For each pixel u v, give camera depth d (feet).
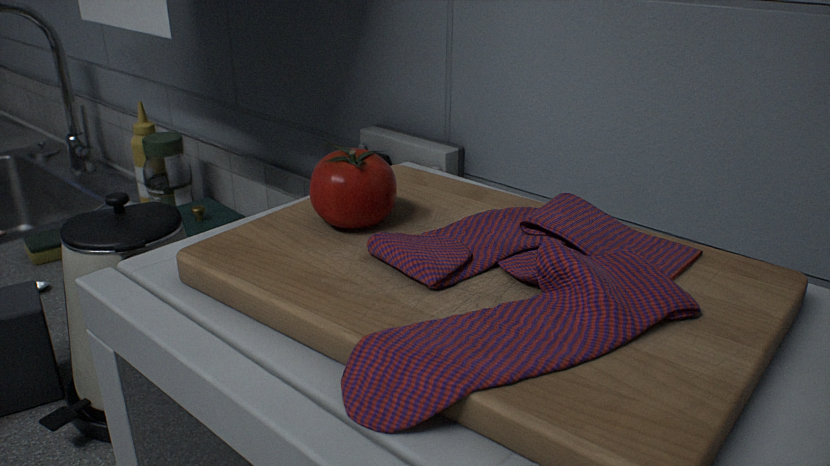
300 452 1.141
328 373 1.307
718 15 1.966
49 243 3.640
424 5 2.675
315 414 1.210
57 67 4.594
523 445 1.092
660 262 1.536
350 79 3.089
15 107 6.100
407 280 1.486
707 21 1.991
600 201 2.412
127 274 1.692
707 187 2.140
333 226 1.741
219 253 1.603
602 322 1.277
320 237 1.682
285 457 1.184
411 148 2.795
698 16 2.003
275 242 1.656
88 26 4.701
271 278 1.494
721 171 2.095
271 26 3.355
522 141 2.559
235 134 3.868
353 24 2.970
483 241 1.620
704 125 2.087
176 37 3.977
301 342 1.388
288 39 3.298
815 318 1.486
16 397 2.536
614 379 1.172
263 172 3.741
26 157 5.203
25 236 3.719
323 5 3.061
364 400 1.195
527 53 2.429
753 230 2.084
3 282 3.462
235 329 1.445
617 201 2.367
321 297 1.420
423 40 2.733
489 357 1.207
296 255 1.594
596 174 2.390
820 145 1.891
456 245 1.581
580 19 2.254
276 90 3.486
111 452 2.374
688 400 1.122
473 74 2.617
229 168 3.967
